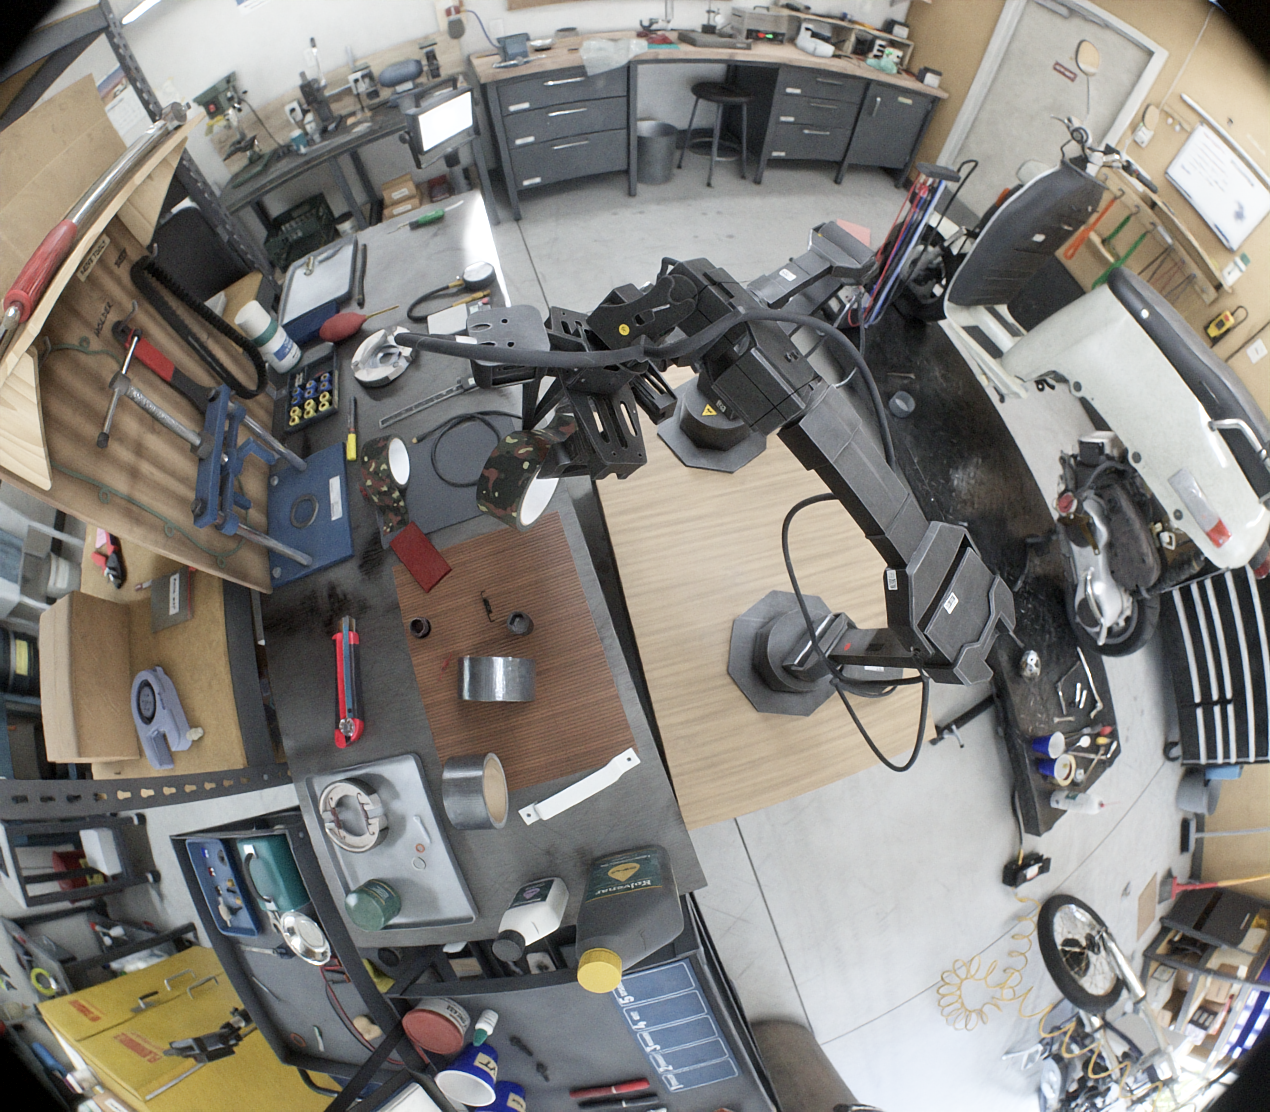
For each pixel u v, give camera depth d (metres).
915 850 1.204
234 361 0.573
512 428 0.671
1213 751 0.831
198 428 0.470
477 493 0.388
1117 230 1.019
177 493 0.413
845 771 0.671
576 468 0.380
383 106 1.311
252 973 0.429
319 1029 0.406
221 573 0.481
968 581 0.304
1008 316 1.288
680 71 1.715
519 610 0.594
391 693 0.562
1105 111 0.645
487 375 0.251
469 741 0.544
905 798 1.264
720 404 0.748
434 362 0.716
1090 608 0.968
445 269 0.791
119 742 0.416
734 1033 0.394
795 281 0.542
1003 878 1.125
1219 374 0.414
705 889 1.195
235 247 0.718
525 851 0.507
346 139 1.196
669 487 0.810
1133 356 0.646
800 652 0.601
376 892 0.444
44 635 0.364
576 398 0.312
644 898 0.359
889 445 0.307
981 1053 0.810
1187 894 0.789
